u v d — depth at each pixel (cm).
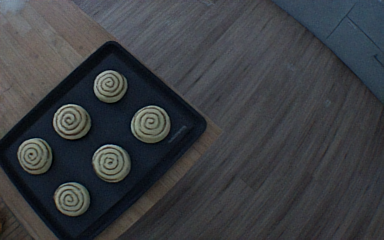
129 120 60.6
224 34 171.7
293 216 121.0
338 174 126.7
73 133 56.9
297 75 156.4
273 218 122.4
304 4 150.9
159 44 171.5
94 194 54.2
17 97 65.2
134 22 179.5
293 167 133.3
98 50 67.0
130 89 63.6
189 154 57.1
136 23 179.1
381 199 111.8
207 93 156.4
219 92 156.1
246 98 153.2
